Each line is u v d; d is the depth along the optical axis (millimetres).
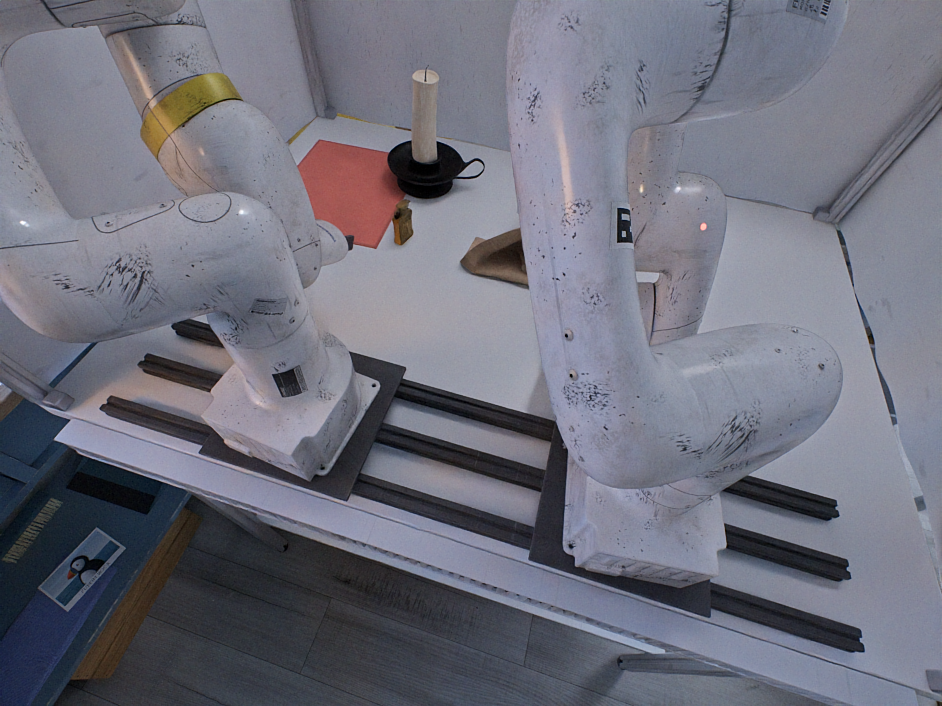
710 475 308
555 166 200
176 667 1122
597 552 380
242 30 704
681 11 189
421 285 681
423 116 709
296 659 1143
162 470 505
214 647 1149
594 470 243
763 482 506
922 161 661
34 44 451
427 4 741
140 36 343
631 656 1093
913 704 414
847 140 728
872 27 617
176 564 1250
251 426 428
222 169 371
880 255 688
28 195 269
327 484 475
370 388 539
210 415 433
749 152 783
